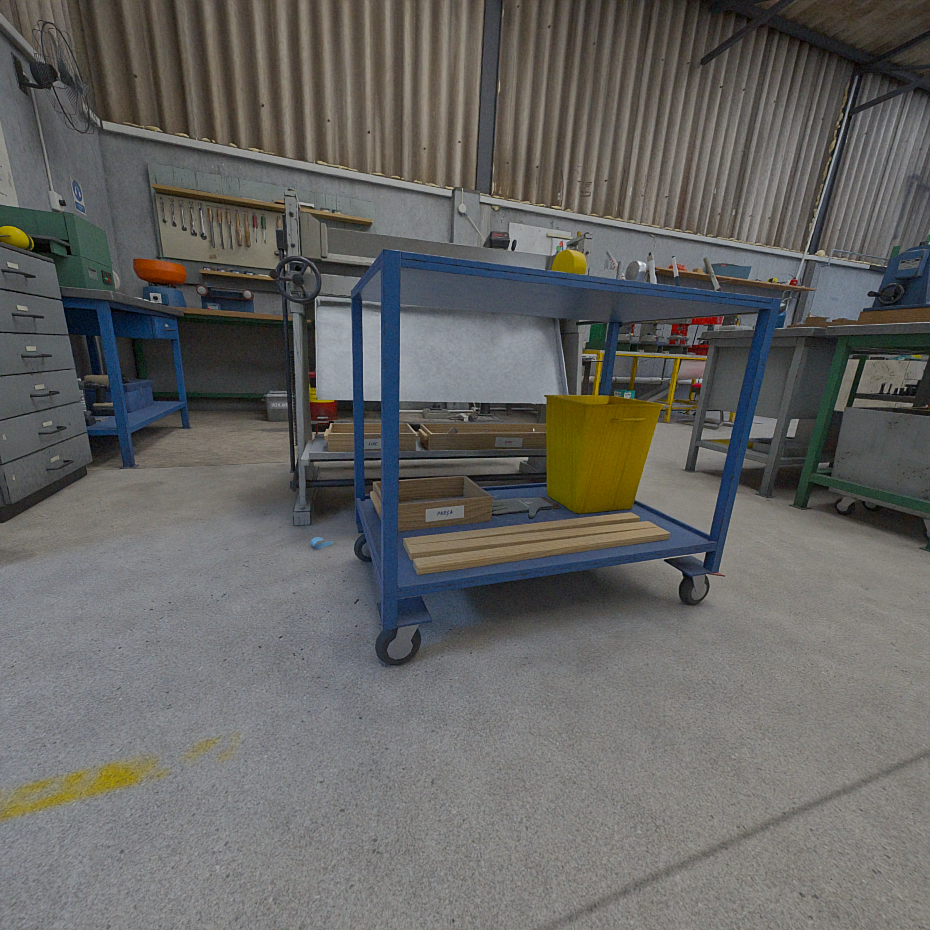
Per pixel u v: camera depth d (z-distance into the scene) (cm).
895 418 175.9
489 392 179.2
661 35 460.5
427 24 385.1
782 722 81.5
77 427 190.5
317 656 91.9
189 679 84.3
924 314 164.9
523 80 425.8
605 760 71.7
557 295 88.8
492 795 65.1
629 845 59.6
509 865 56.5
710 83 492.1
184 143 344.2
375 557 92.6
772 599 124.0
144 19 328.4
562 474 131.9
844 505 198.2
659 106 482.6
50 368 173.2
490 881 54.8
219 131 355.1
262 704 79.3
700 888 55.4
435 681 86.6
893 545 167.8
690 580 115.5
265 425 344.2
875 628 113.0
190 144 345.5
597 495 127.2
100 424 220.1
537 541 104.3
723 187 533.5
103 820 59.8
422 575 88.5
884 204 634.6
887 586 135.5
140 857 55.8
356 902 52.1
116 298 198.5
